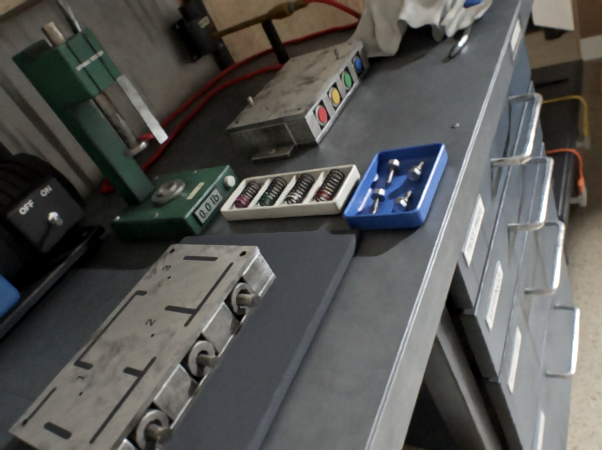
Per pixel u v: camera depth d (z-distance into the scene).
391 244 0.396
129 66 0.892
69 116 0.543
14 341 0.543
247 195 0.536
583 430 1.072
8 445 0.409
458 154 0.453
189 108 0.971
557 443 0.844
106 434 0.301
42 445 0.319
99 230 0.632
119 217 0.607
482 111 0.495
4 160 0.589
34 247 0.541
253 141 0.634
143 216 0.577
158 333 0.359
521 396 0.638
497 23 0.645
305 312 0.363
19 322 0.573
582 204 1.275
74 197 0.608
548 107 1.396
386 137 0.536
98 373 0.353
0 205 0.546
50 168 0.591
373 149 0.528
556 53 2.380
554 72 1.526
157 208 0.578
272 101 0.645
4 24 0.720
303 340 0.344
